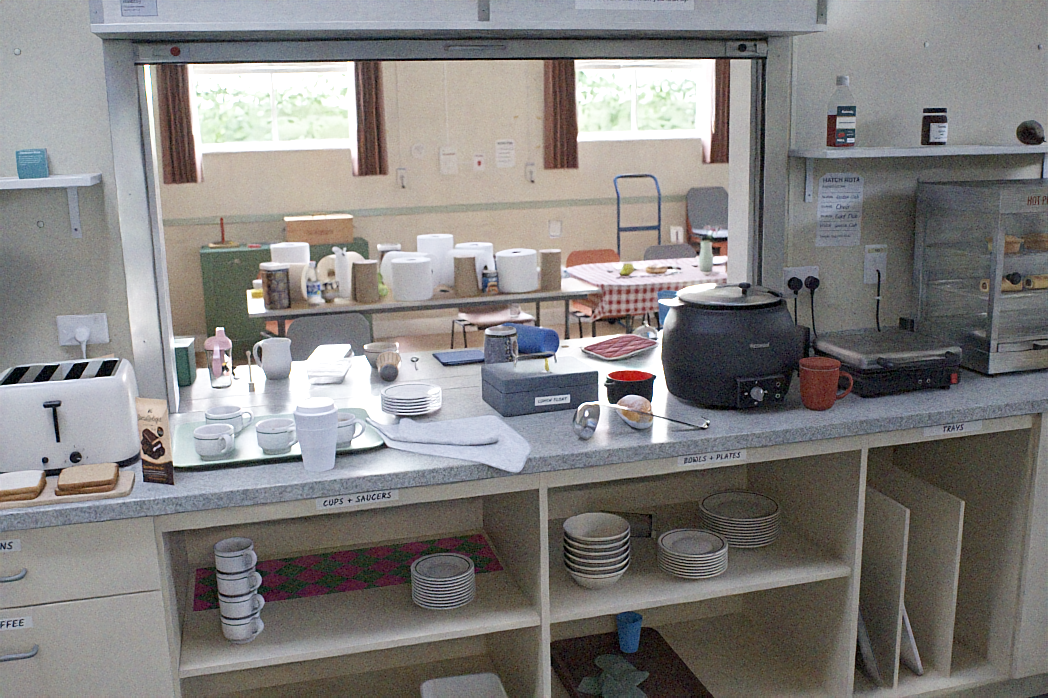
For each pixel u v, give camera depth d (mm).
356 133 7312
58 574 1957
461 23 2303
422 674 2791
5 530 1895
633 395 2367
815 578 2476
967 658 2788
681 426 2339
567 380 2478
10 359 2415
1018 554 2628
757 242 2855
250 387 2729
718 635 2964
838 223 2938
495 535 2676
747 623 3030
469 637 2875
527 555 2364
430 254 5422
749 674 2748
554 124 7801
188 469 2119
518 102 7783
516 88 7757
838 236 2946
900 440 2447
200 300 7447
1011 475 2634
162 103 6966
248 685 2728
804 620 2743
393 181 7650
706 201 8203
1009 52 2981
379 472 2077
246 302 7117
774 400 2413
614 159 8079
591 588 2414
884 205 2969
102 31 2107
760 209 2835
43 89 2317
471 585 2348
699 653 2866
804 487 2693
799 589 2758
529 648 2417
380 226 7692
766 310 2404
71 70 2325
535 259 5338
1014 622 2667
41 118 2328
